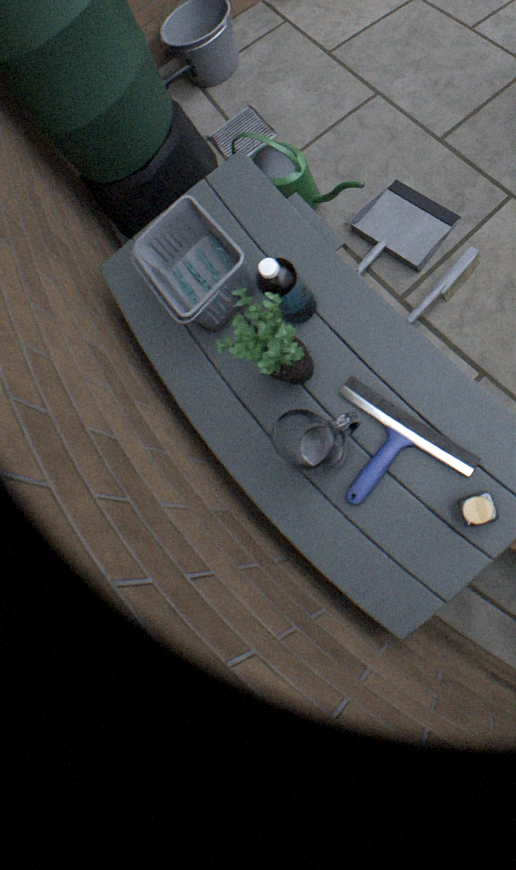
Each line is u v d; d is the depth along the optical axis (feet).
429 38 6.774
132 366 2.559
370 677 1.404
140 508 1.344
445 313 4.673
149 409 2.292
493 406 2.647
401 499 2.297
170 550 1.264
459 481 2.383
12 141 2.795
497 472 2.425
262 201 3.306
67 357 1.757
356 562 2.049
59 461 1.085
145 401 2.328
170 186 4.416
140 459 1.700
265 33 6.759
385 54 6.568
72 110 3.153
